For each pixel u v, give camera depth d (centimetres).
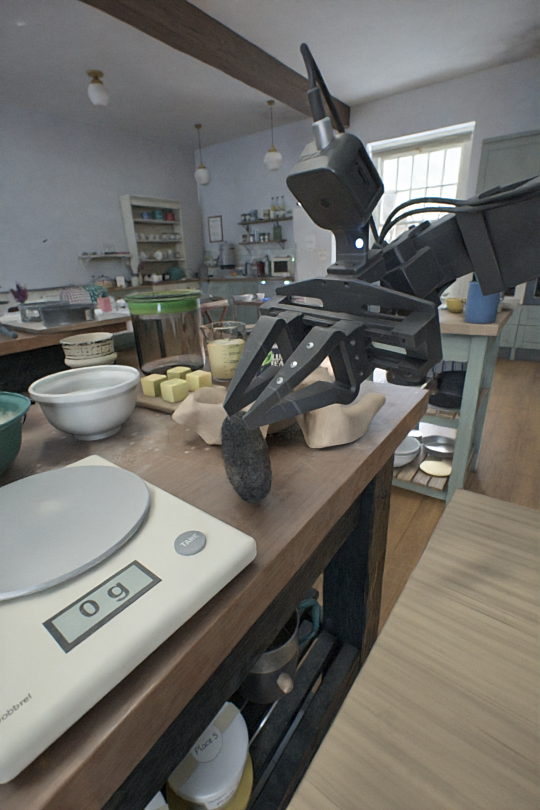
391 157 494.0
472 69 395.5
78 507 30.8
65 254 506.0
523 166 361.6
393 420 51.9
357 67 382.2
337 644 75.0
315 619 69.8
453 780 24.3
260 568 28.1
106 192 535.0
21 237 461.1
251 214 605.6
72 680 18.6
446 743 26.1
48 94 410.1
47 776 17.0
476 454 208.5
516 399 312.2
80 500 31.7
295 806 23.5
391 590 140.4
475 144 423.0
